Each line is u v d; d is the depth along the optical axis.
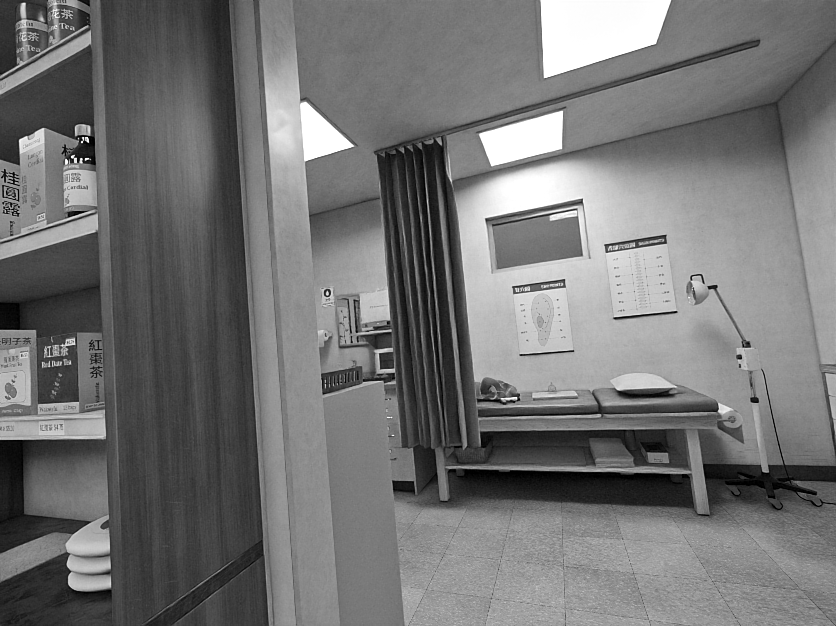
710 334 2.750
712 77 2.321
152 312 0.579
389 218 2.695
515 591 1.710
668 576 1.714
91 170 0.594
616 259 2.971
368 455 1.290
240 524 0.686
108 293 0.529
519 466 2.615
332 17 1.659
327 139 2.585
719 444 2.711
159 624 0.538
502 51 1.949
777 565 1.719
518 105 2.419
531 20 1.773
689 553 1.869
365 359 3.700
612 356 2.963
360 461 1.237
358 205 3.783
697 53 2.099
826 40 2.092
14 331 0.693
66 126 0.751
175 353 0.606
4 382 0.632
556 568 1.849
